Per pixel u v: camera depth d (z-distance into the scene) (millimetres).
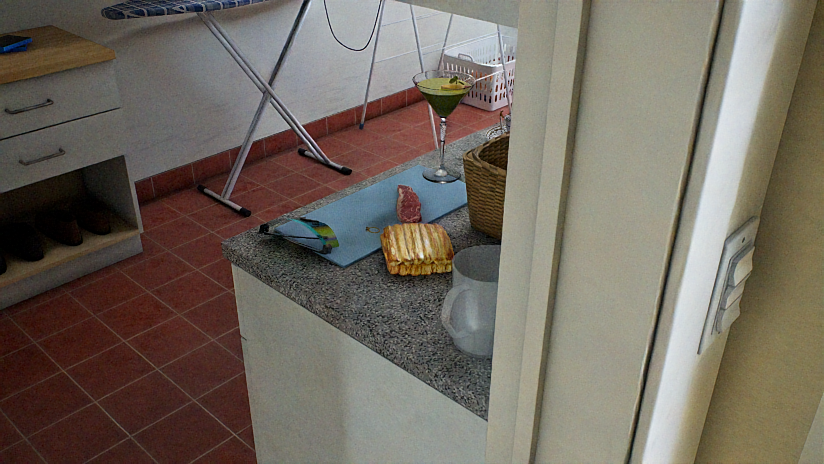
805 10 607
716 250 607
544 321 657
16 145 2360
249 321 1252
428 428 1004
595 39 539
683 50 498
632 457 671
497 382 748
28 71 2291
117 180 2787
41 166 2442
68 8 2767
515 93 605
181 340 2429
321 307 1080
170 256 2876
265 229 1226
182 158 3350
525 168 626
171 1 2729
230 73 3381
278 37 3508
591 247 608
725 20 480
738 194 646
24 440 2044
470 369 950
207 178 3473
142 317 2535
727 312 701
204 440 2050
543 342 669
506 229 665
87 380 2257
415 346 989
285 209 3217
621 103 543
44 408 2152
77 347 2393
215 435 2066
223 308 2584
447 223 1280
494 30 4706
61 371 2292
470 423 936
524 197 638
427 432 1009
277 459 1374
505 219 662
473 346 991
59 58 2379
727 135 530
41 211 2809
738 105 526
